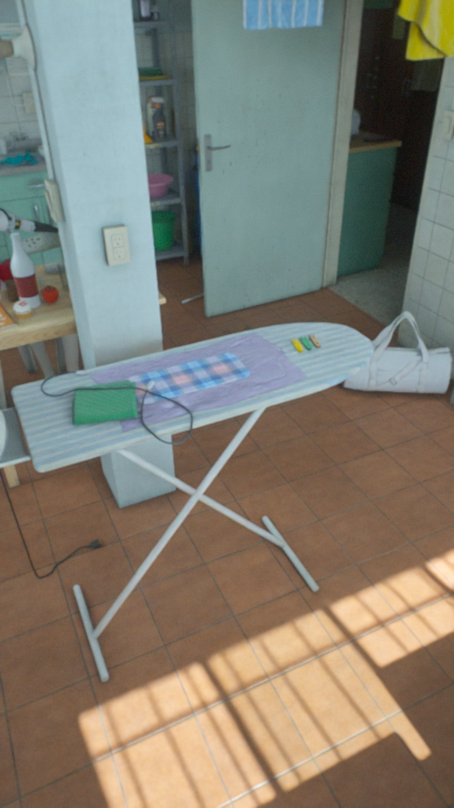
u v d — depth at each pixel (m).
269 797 1.564
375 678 1.824
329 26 3.242
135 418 1.463
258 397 1.529
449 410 2.960
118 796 1.574
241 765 1.629
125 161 1.737
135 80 1.637
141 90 4.137
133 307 1.992
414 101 5.186
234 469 2.630
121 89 1.634
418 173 5.359
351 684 1.810
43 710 1.766
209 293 3.760
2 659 1.904
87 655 1.908
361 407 2.997
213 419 1.471
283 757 1.644
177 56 4.123
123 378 1.617
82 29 1.525
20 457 1.384
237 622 1.994
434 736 1.682
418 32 1.982
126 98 1.651
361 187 4.038
